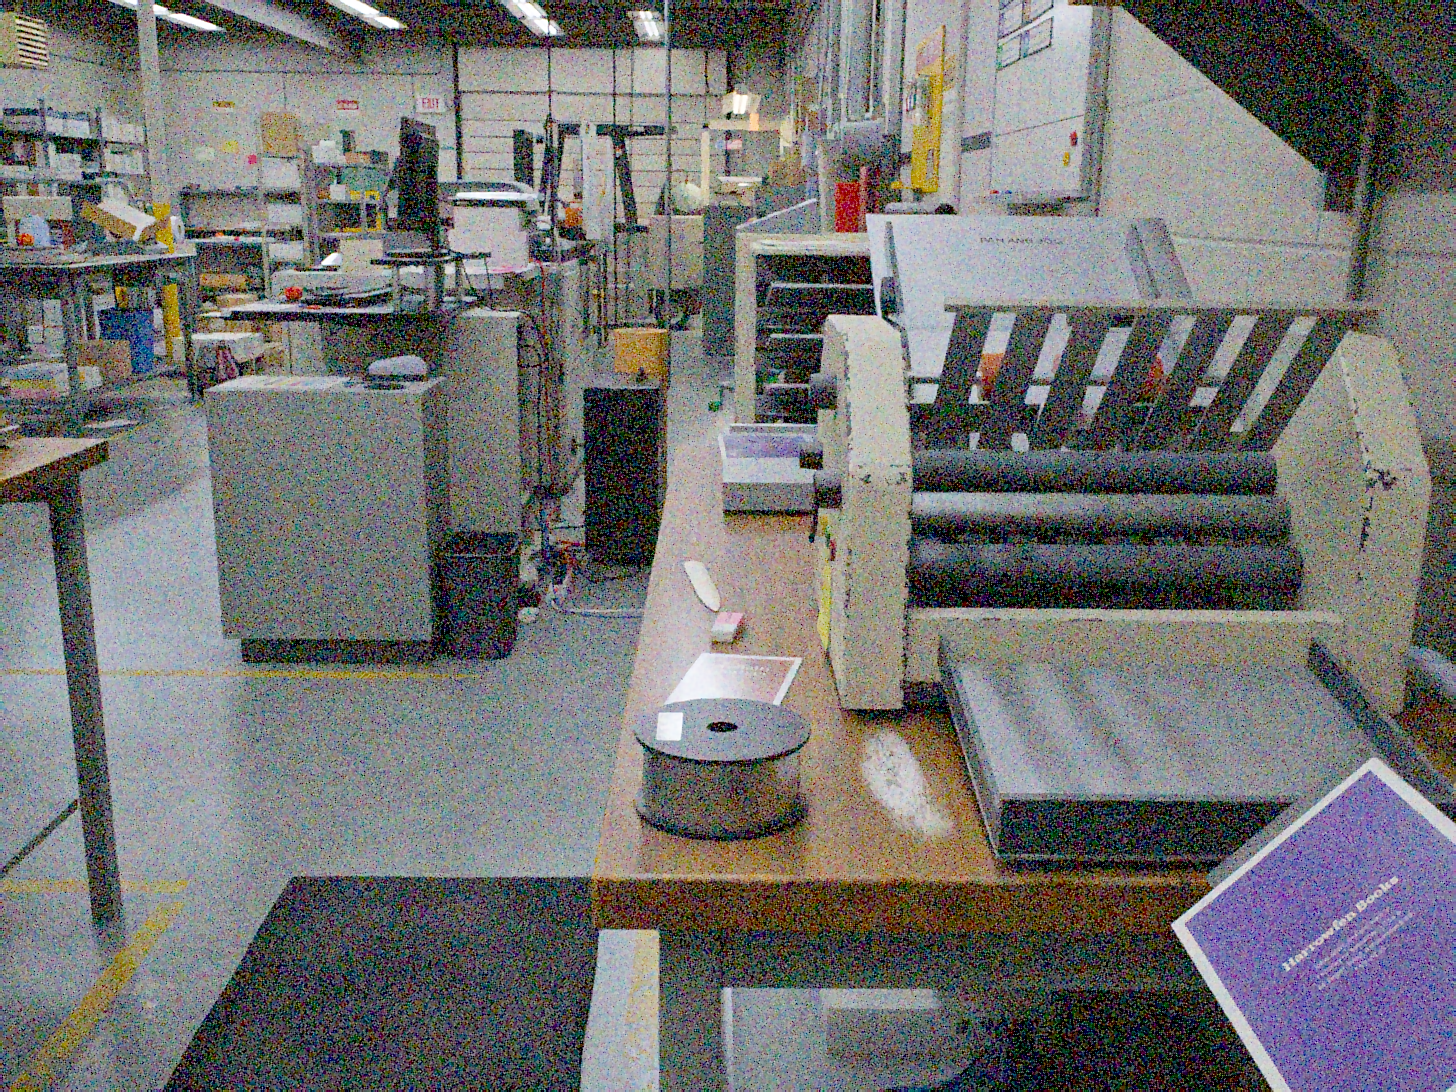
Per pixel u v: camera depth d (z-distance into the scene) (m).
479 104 16.189
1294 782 0.968
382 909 2.596
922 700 1.145
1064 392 1.147
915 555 1.215
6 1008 2.276
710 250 11.817
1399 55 1.170
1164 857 0.884
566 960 2.430
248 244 13.356
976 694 1.081
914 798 0.995
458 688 3.789
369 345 4.468
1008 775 0.971
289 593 3.921
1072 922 0.885
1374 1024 0.619
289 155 12.245
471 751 3.358
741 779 0.922
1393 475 1.099
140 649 4.079
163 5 13.780
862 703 1.135
